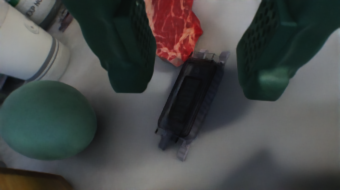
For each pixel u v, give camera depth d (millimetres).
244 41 107
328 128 98
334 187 90
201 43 159
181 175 130
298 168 99
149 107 165
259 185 105
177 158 135
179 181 129
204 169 123
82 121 155
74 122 151
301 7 71
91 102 211
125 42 85
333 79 104
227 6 159
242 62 103
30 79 256
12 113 152
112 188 156
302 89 110
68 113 152
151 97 168
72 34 295
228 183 113
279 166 103
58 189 161
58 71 262
